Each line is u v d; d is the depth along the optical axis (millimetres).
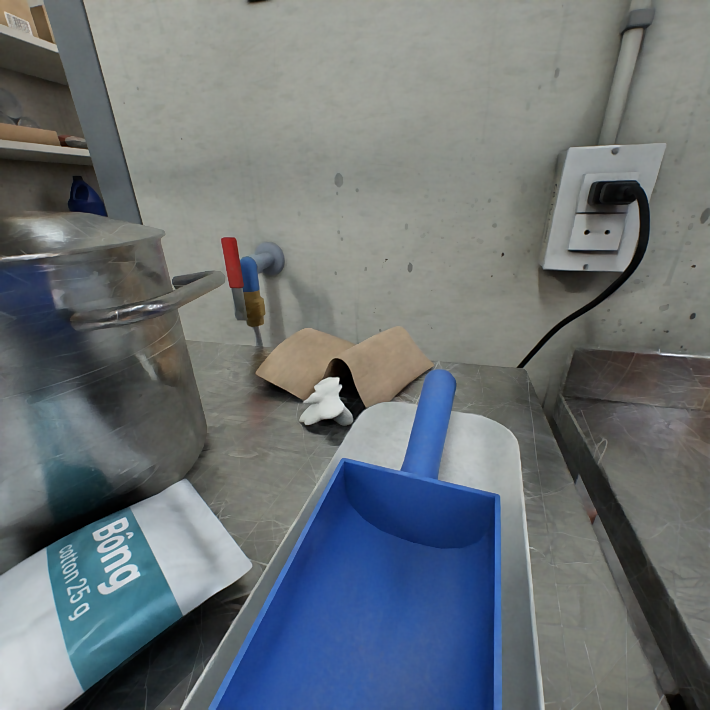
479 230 421
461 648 138
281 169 447
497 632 113
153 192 503
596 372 420
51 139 1459
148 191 504
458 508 170
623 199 310
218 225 500
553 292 430
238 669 109
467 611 148
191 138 458
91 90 463
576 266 379
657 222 376
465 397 337
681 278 392
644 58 326
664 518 278
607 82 339
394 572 176
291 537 182
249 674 116
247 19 388
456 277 451
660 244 384
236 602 171
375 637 150
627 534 276
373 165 419
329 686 134
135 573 151
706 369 389
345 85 392
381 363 330
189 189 488
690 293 396
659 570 240
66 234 166
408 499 179
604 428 384
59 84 1855
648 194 339
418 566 178
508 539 187
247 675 115
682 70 324
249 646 114
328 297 506
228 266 414
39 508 175
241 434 291
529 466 250
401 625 154
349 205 445
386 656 144
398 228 443
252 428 299
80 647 129
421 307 479
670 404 414
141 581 148
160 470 222
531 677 128
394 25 360
